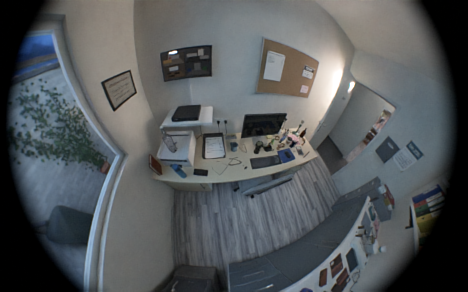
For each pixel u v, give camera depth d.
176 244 0.475
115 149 0.369
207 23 0.473
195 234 0.687
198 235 0.684
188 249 0.462
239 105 1.062
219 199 1.193
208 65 0.674
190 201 1.097
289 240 0.556
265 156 1.045
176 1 0.250
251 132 1.085
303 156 1.026
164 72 0.619
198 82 0.822
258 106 1.106
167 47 0.531
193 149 0.974
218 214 0.998
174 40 0.509
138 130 0.660
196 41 0.568
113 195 0.197
